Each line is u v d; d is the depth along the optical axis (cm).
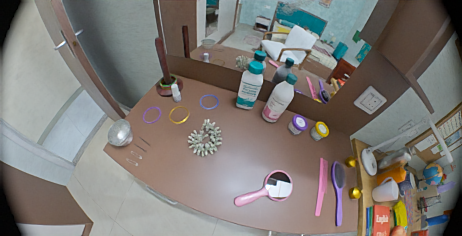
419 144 23.2
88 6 25.7
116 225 55.0
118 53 50.6
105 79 81.5
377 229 17.0
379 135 37.0
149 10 29.7
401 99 21.2
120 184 76.0
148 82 63.8
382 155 40.8
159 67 51.7
